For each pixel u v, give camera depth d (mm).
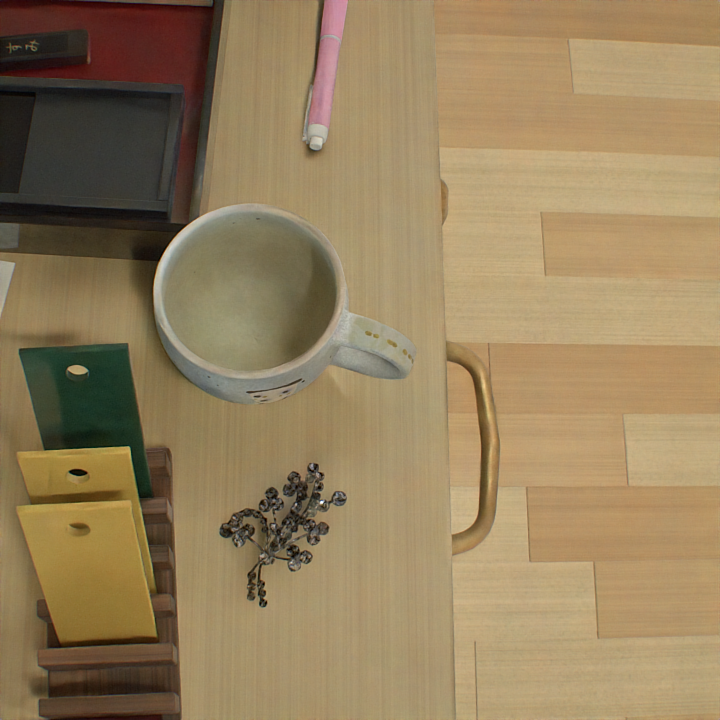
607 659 1428
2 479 577
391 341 543
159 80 653
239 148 646
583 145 1671
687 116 1698
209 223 557
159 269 544
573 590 1456
